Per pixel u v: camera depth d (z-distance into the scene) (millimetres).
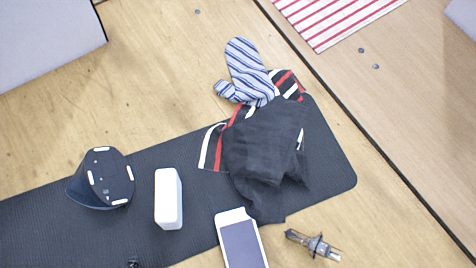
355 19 744
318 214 595
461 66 708
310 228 586
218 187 605
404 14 754
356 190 611
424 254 575
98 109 660
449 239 584
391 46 724
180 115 659
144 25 733
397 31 738
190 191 602
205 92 678
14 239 569
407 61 711
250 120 627
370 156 635
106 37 703
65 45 659
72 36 651
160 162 620
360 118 663
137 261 547
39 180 608
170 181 524
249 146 600
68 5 596
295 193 604
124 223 580
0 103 661
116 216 584
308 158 628
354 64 707
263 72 673
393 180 619
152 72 692
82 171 565
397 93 684
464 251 588
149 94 674
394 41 729
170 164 619
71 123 649
